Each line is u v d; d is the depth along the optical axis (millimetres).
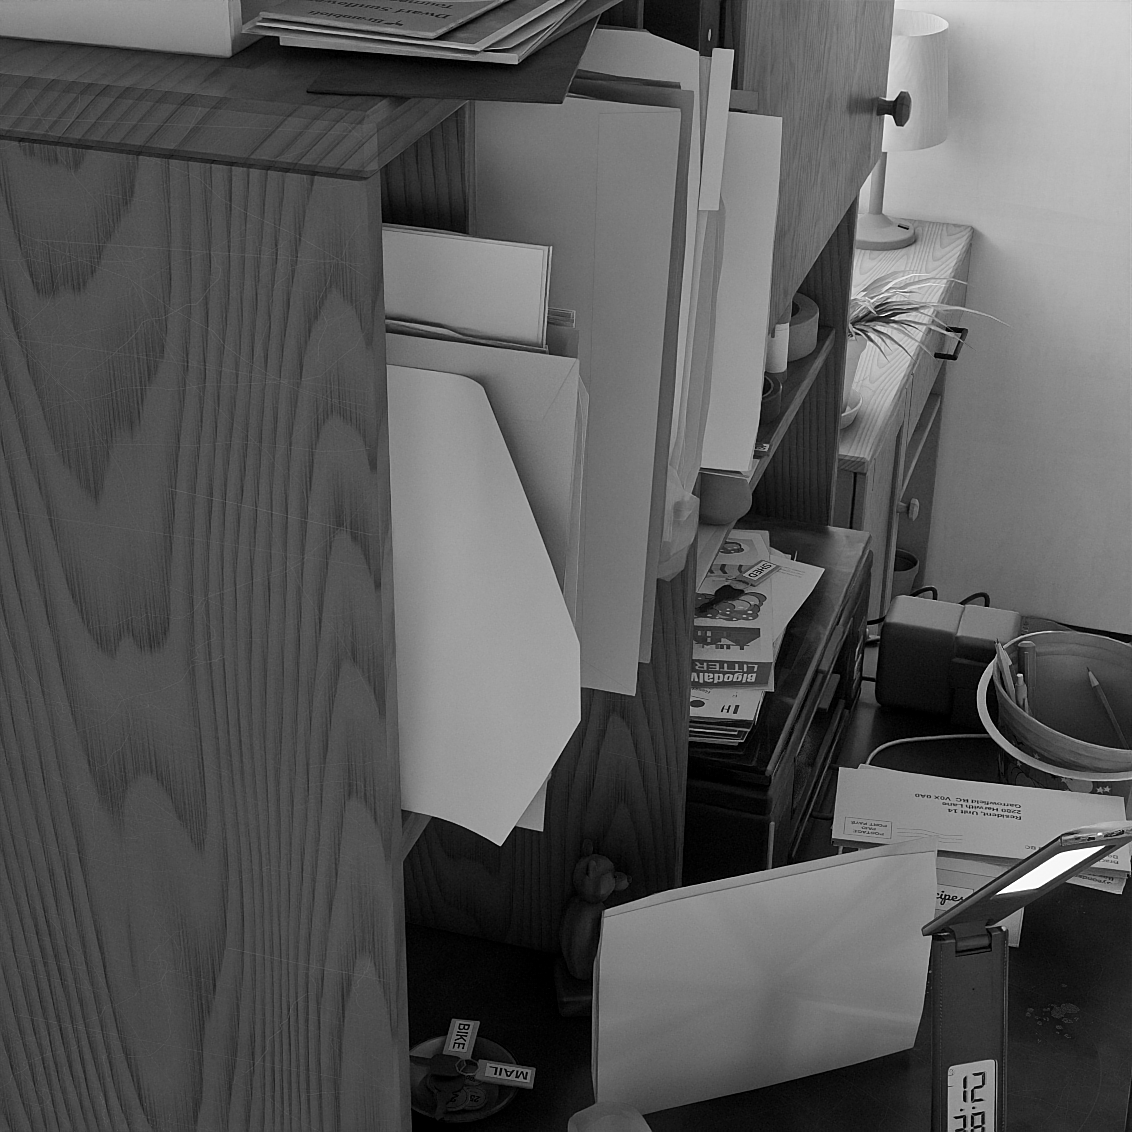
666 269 1016
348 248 830
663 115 993
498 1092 1580
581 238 1025
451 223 975
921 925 1564
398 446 958
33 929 1070
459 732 984
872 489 2675
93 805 1016
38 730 1004
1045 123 3251
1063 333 3397
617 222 1016
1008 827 1732
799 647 1802
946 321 3186
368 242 828
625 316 1030
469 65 853
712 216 1205
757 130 1244
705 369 1251
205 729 970
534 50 870
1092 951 1739
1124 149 3231
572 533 1006
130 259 864
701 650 1735
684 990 1516
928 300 3066
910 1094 1588
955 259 3219
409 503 963
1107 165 3251
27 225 872
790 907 1512
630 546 1067
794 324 1939
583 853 1668
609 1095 1541
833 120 1679
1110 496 3502
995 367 3460
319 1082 1055
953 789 1780
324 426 872
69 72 845
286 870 995
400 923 1002
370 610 909
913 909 1553
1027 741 1844
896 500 2937
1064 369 3425
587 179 1014
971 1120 1360
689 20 1236
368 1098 1050
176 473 907
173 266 859
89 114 834
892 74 3091
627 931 1471
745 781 1645
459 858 1711
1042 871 1206
